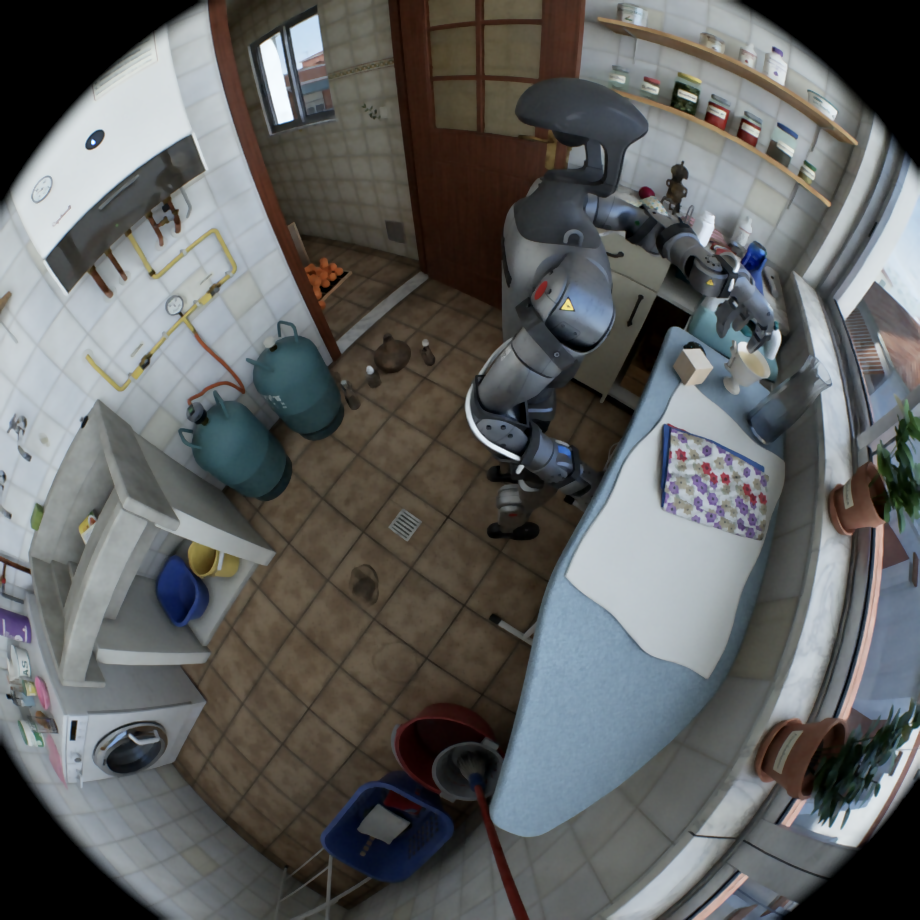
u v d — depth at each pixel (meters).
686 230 0.353
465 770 0.760
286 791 0.864
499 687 1.098
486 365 0.428
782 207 0.572
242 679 1.070
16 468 0.330
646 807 0.336
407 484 1.416
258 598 1.219
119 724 0.473
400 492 1.403
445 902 0.393
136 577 1.006
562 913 0.194
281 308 1.211
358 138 1.283
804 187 0.397
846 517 0.300
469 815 0.877
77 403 0.549
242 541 1.063
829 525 0.331
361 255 2.128
